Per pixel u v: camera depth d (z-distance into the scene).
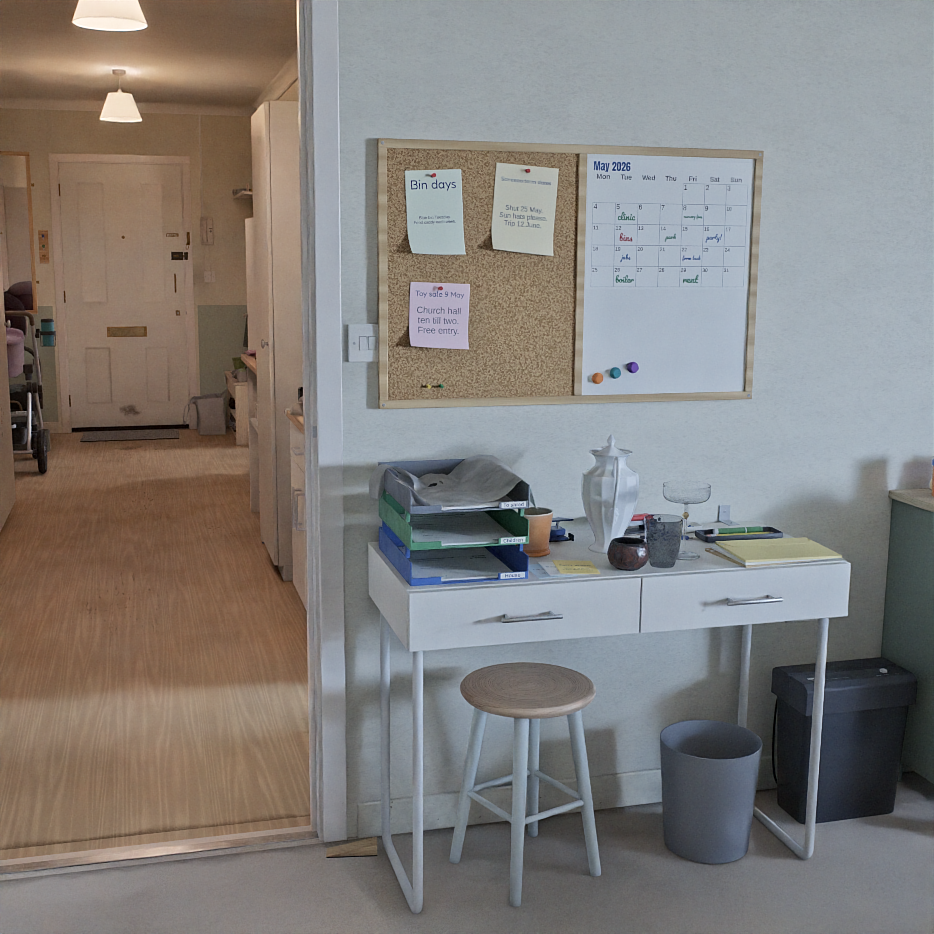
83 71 7.482
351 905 2.623
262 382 5.348
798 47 2.880
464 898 2.655
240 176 9.362
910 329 3.094
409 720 2.918
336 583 2.796
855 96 2.941
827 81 2.915
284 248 4.950
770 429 3.038
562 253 2.801
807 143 2.929
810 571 2.618
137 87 8.213
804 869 2.789
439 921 2.563
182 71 7.468
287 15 5.670
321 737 2.867
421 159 2.678
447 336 2.757
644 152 2.804
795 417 3.051
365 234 2.688
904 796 3.168
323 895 2.663
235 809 3.071
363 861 2.814
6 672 4.050
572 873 2.766
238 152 9.327
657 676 3.076
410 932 2.520
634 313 2.873
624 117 2.797
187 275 9.373
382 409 2.767
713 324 2.932
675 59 2.805
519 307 2.796
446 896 2.663
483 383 2.805
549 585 2.461
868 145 2.973
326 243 2.655
